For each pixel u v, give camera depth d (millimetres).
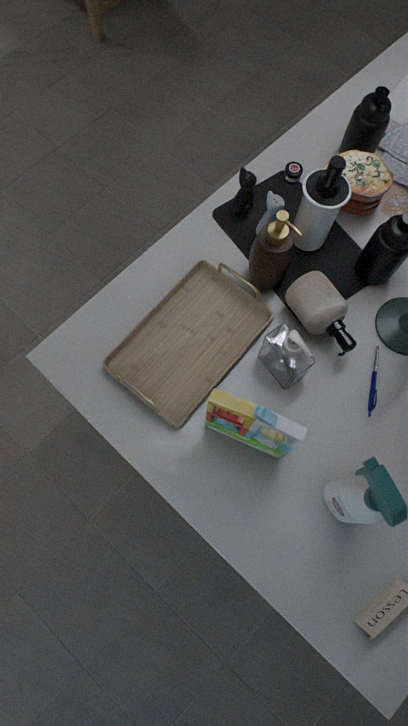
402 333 868
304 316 822
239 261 922
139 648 1381
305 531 773
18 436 1565
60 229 1808
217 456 807
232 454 809
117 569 1447
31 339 1670
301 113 2009
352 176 863
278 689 1355
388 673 710
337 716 1336
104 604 1416
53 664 1362
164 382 841
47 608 1409
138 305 889
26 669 1356
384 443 819
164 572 1447
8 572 1437
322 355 866
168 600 1423
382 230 795
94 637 1388
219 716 1331
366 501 614
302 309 820
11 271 1750
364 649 720
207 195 1868
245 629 1403
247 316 883
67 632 1390
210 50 2115
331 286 820
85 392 836
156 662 1371
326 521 778
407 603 693
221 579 1445
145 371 846
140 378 842
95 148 1930
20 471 1530
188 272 881
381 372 859
